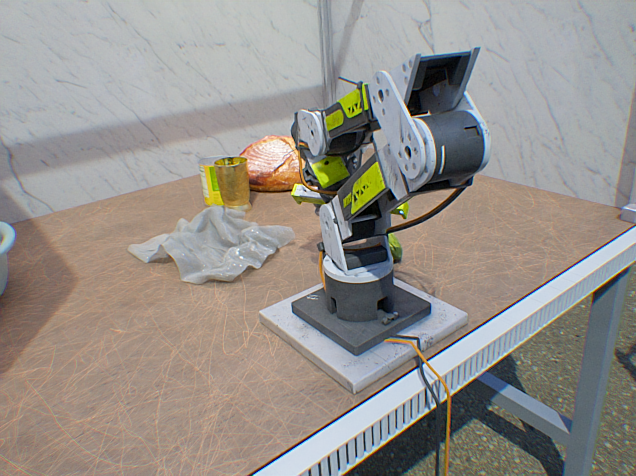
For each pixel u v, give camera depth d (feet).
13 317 2.682
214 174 3.869
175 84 4.420
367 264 2.203
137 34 4.118
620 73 3.193
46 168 3.983
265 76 4.934
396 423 1.989
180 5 4.260
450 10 4.009
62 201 4.123
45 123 3.892
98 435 1.888
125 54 4.104
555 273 2.723
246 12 4.633
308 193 2.692
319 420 1.883
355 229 2.198
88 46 3.925
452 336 2.287
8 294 2.913
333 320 2.271
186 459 1.761
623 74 3.182
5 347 2.439
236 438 1.831
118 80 4.127
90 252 3.357
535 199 3.677
